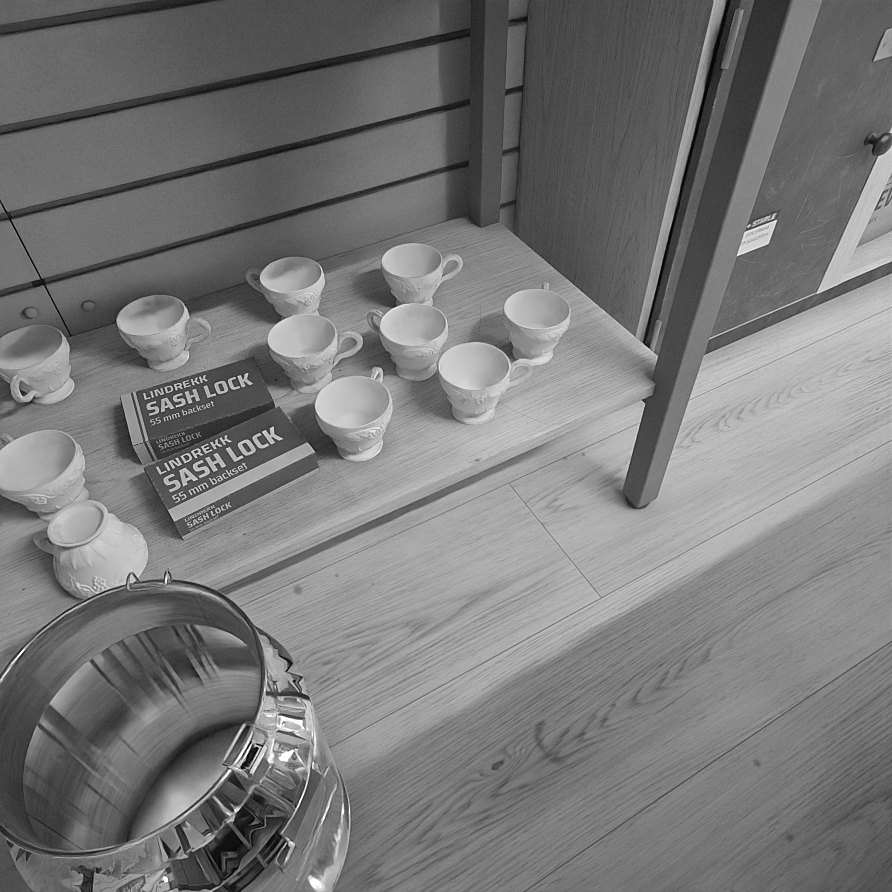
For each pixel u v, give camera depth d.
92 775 0.730
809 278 1.270
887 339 1.386
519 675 0.937
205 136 0.974
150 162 0.961
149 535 0.790
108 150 0.927
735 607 1.001
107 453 0.874
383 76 1.043
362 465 0.855
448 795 0.840
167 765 0.861
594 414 0.918
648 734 0.884
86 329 1.068
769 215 1.083
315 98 1.015
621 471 1.171
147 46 0.875
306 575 1.045
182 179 0.996
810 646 0.960
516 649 0.962
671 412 0.954
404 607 1.007
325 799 0.679
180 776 0.850
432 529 1.098
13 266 0.961
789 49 0.628
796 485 1.146
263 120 0.999
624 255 1.099
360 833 0.814
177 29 0.879
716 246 0.764
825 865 0.788
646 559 1.056
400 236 1.197
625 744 0.876
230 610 0.596
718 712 0.902
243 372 0.918
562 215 1.203
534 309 0.980
